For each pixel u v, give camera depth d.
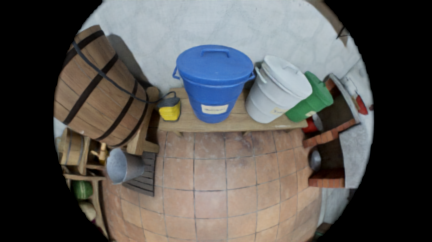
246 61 0.324
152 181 0.585
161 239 0.312
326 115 0.702
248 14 0.261
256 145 0.836
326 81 0.518
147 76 0.604
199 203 0.572
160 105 0.507
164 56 0.479
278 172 0.706
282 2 0.144
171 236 0.359
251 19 0.284
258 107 0.534
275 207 0.530
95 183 0.328
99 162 0.550
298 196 0.548
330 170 0.470
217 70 0.274
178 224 0.446
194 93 0.351
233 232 0.427
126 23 0.198
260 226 0.439
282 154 0.793
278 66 0.349
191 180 0.665
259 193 0.619
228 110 0.498
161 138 0.812
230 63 0.303
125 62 0.426
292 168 0.715
